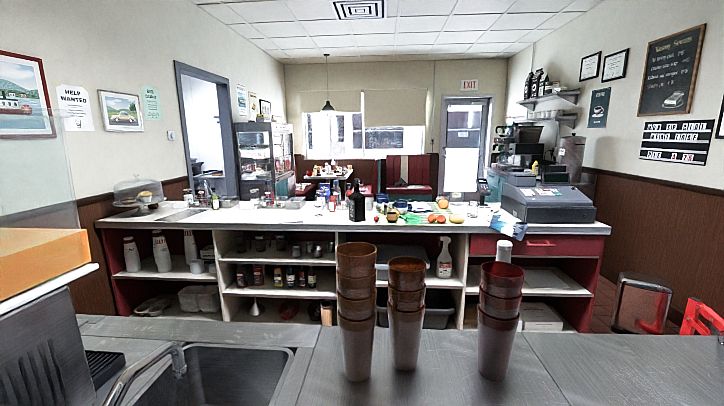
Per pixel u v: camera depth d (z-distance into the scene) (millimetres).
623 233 2916
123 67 2294
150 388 688
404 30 4115
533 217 1869
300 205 2315
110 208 2199
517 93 5303
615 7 3002
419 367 735
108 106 2157
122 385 436
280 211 2264
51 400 532
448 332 864
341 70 5958
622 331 2232
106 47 2145
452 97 5898
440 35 4308
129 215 2196
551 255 1873
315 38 4417
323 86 6048
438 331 869
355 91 5965
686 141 2269
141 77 2472
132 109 2371
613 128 3051
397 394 658
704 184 2151
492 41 4627
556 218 1860
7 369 466
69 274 578
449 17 3633
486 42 4679
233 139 4007
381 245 2372
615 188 3024
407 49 5054
